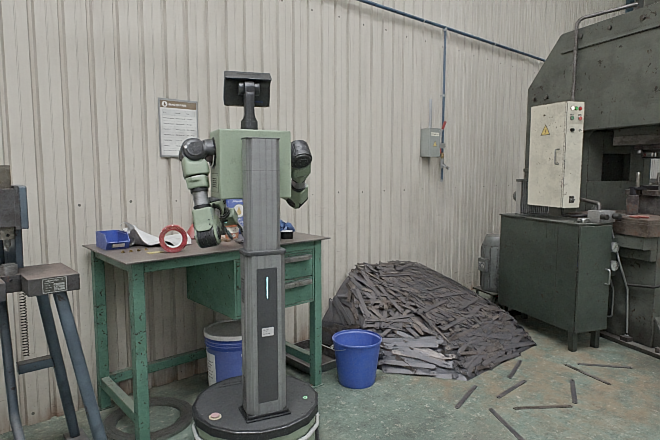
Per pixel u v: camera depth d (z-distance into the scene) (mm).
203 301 2568
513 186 5280
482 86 4722
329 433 2242
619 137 3560
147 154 2596
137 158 2557
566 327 3250
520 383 2758
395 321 3096
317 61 3323
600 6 6509
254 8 2961
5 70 2145
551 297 3366
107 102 2438
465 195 4662
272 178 1818
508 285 3778
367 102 3676
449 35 4310
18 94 2183
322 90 3379
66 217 2351
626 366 2996
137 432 2060
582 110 3278
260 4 3005
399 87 3908
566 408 2477
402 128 3980
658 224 3104
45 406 2350
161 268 2068
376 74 3722
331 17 3377
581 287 3162
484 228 4940
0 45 2140
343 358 2678
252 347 1832
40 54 2229
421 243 4255
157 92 2602
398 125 3934
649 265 3217
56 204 2320
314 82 3320
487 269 4052
